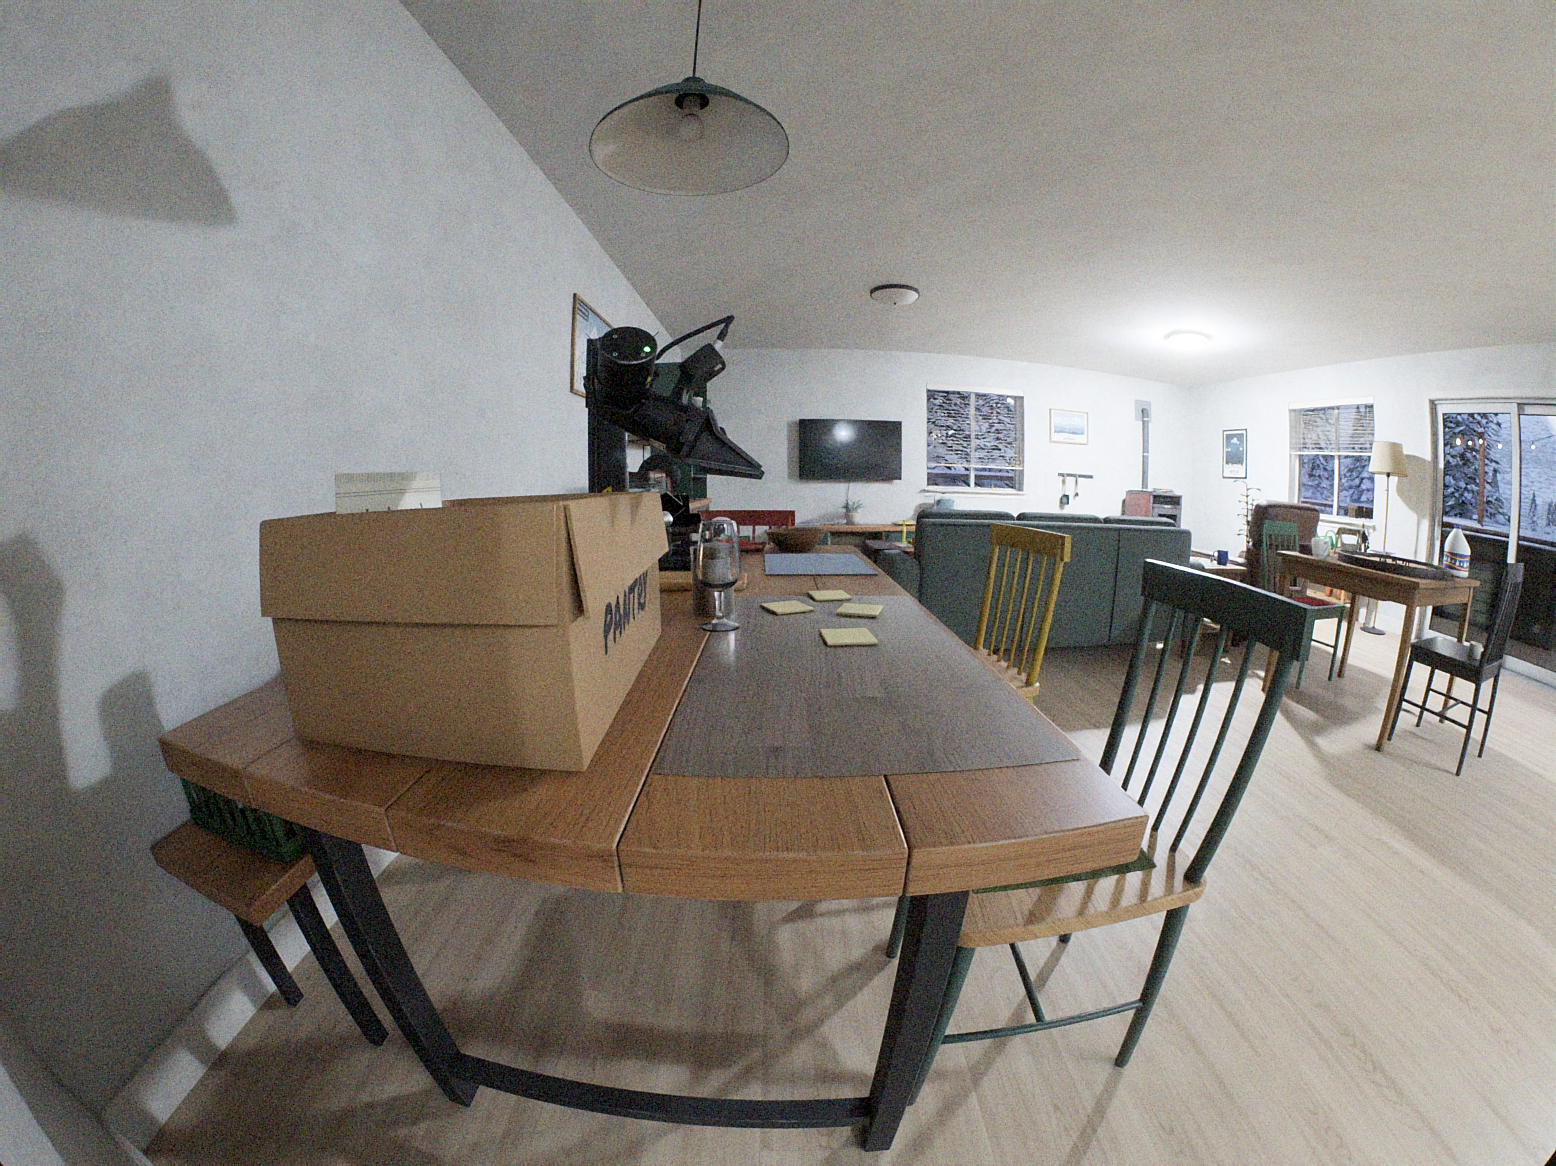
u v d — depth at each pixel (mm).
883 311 4311
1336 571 1672
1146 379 5694
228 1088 337
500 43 1063
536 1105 580
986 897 600
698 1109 537
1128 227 2206
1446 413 2048
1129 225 2182
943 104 1521
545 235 2112
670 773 392
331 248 894
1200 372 4855
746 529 6072
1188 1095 476
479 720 378
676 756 419
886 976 930
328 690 369
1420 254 1152
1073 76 1192
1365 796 1097
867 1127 541
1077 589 2641
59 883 227
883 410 5842
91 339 340
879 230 2745
